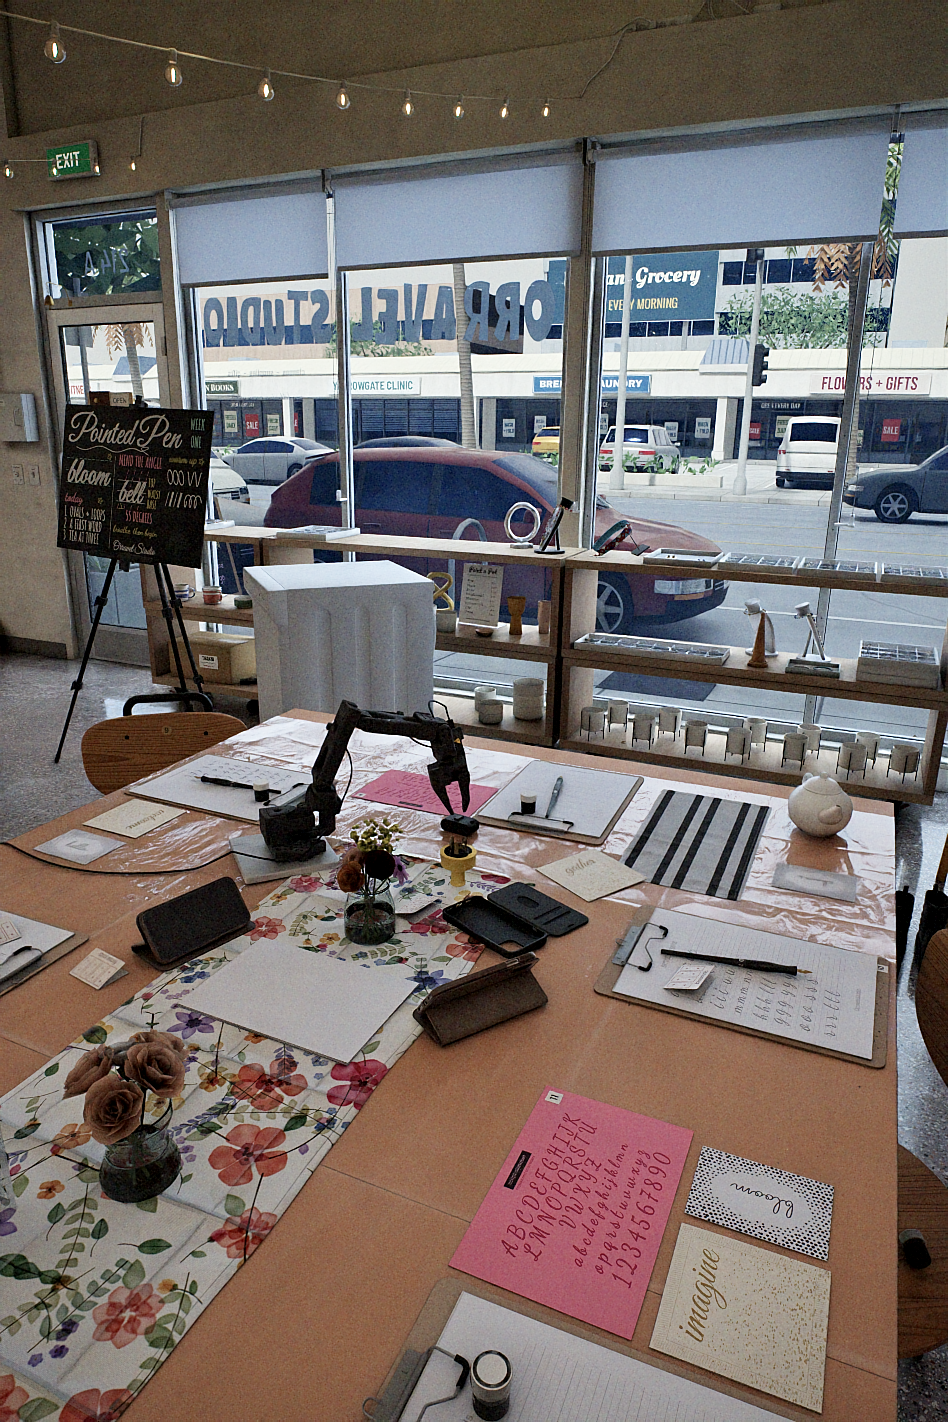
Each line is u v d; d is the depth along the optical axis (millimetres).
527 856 1491
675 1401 642
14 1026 1048
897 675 3327
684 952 1197
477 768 1874
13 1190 819
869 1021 1069
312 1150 873
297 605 3278
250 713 4686
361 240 4180
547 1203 817
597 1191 830
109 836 1541
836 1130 907
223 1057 1002
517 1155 871
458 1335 689
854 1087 968
